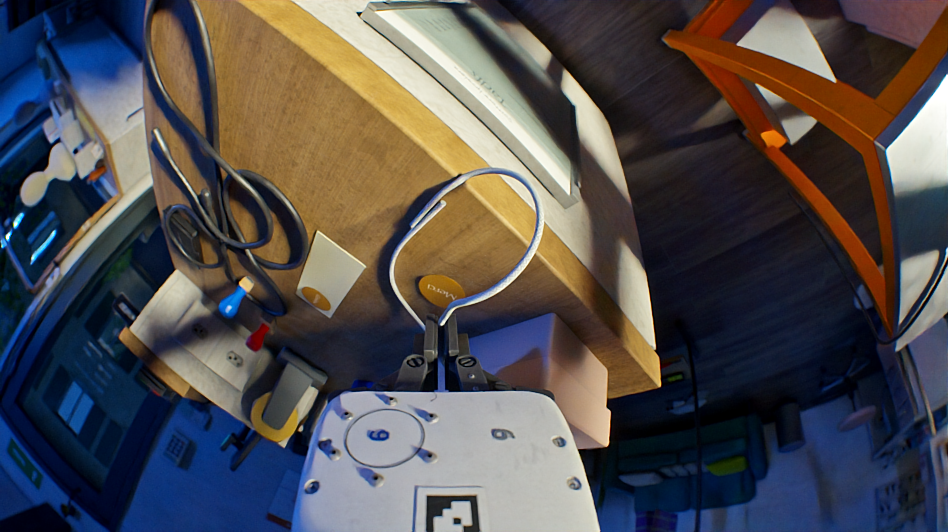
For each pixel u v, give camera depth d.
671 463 1.943
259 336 0.398
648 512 1.020
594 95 0.835
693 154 0.845
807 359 1.265
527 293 0.226
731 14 0.382
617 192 0.441
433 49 0.197
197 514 0.865
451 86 0.207
